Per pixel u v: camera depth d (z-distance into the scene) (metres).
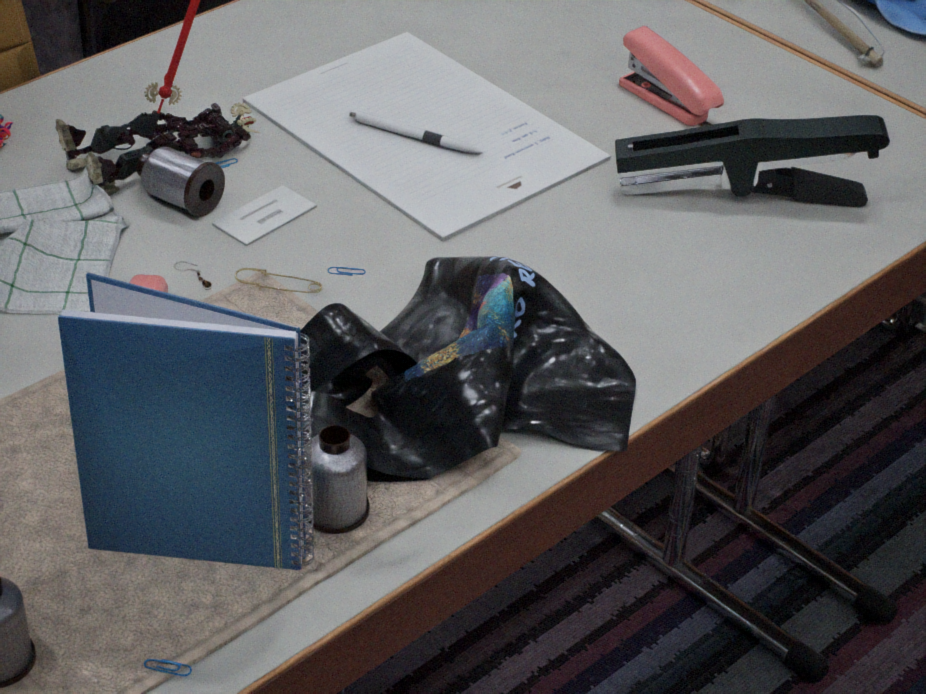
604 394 1.436
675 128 1.758
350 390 1.425
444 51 1.856
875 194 1.681
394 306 1.525
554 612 2.259
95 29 2.111
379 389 1.387
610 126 1.756
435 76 1.807
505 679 2.173
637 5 1.946
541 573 2.310
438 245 1.594
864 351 2.684
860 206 1.663
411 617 1.308
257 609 1.250
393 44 1.853
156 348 1.163
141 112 1.676
